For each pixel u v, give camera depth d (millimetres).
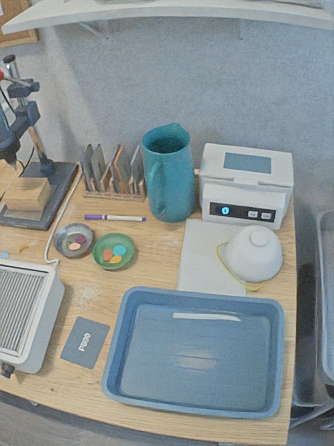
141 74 738
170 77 732
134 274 705
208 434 491
